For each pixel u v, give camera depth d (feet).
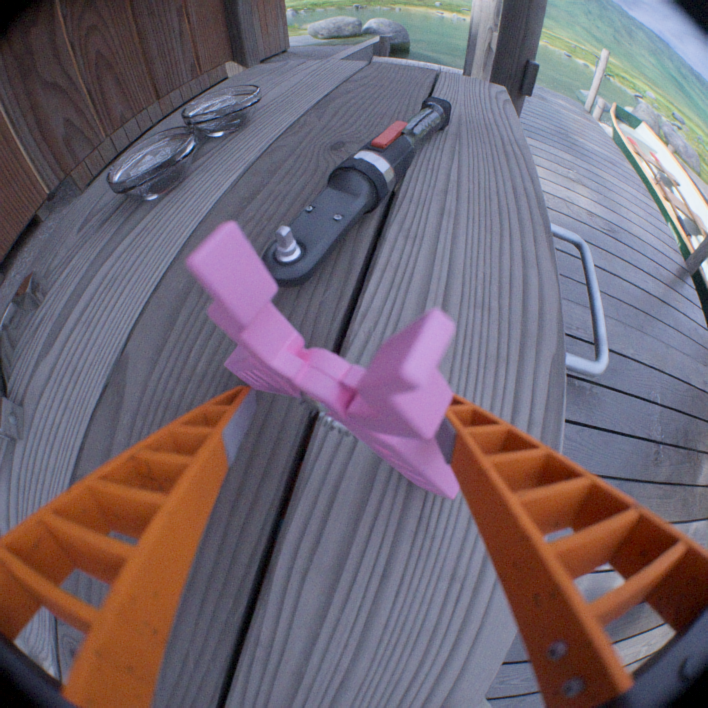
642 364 2.325
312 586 0.350
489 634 0.298
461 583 0.343
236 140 0.841
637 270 2.847
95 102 0.709
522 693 1.067
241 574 0.354
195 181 0.741
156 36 0.743
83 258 0.643
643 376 2.231
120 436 0.438
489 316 0.526
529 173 0.746
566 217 3.178
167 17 0.697
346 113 0.900
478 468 0.199
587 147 4.426
